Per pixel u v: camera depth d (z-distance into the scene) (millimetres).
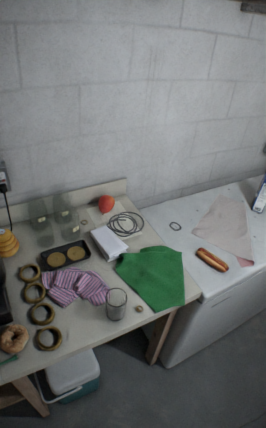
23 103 839
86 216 1179
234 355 1622
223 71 1155
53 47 773
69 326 795
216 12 948
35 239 1048
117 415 1312
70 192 1154
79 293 883
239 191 1508
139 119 1110
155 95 1072
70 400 1311
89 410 1317
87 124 1009
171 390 1438
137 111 1081
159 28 893
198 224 1255
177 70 1044
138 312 857
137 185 1349
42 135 945
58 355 724
